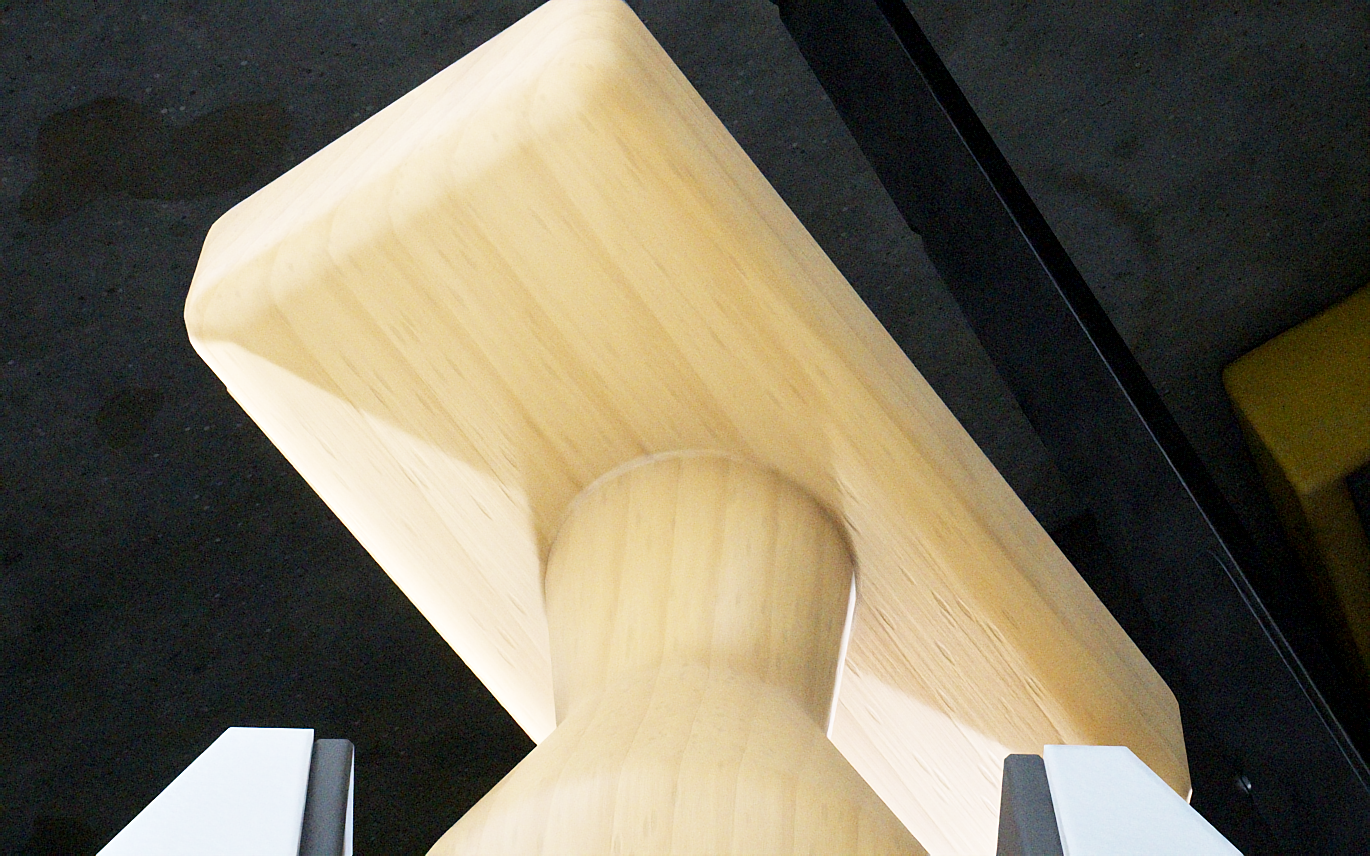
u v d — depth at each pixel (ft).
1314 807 3.835
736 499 0.702
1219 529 4.196
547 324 0.703
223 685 6.623
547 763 0.602
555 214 0.694
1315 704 3.821
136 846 0.585
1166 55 6.496
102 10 5.299
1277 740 3.877
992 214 4.248
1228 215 6.946
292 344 0.705
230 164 5.648
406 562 0.724
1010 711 0.735
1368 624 7.634
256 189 5.715
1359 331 7.263
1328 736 3.802
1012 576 0.729
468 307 0.702
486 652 0.732
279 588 6.486
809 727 0.637
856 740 0.738
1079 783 0.618
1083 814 0.609
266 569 6.430
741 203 0.708
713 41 5.935
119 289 5.743
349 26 5.544
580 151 0.689
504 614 0.727
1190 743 7.137
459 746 7.107
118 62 5.388
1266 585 4.154
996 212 4.241
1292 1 6.544
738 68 6.011
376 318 0.703
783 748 0.605
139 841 0.587
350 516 0.722
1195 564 3.969
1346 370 7.227
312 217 0.703
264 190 0.731
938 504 0.720
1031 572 0.736
